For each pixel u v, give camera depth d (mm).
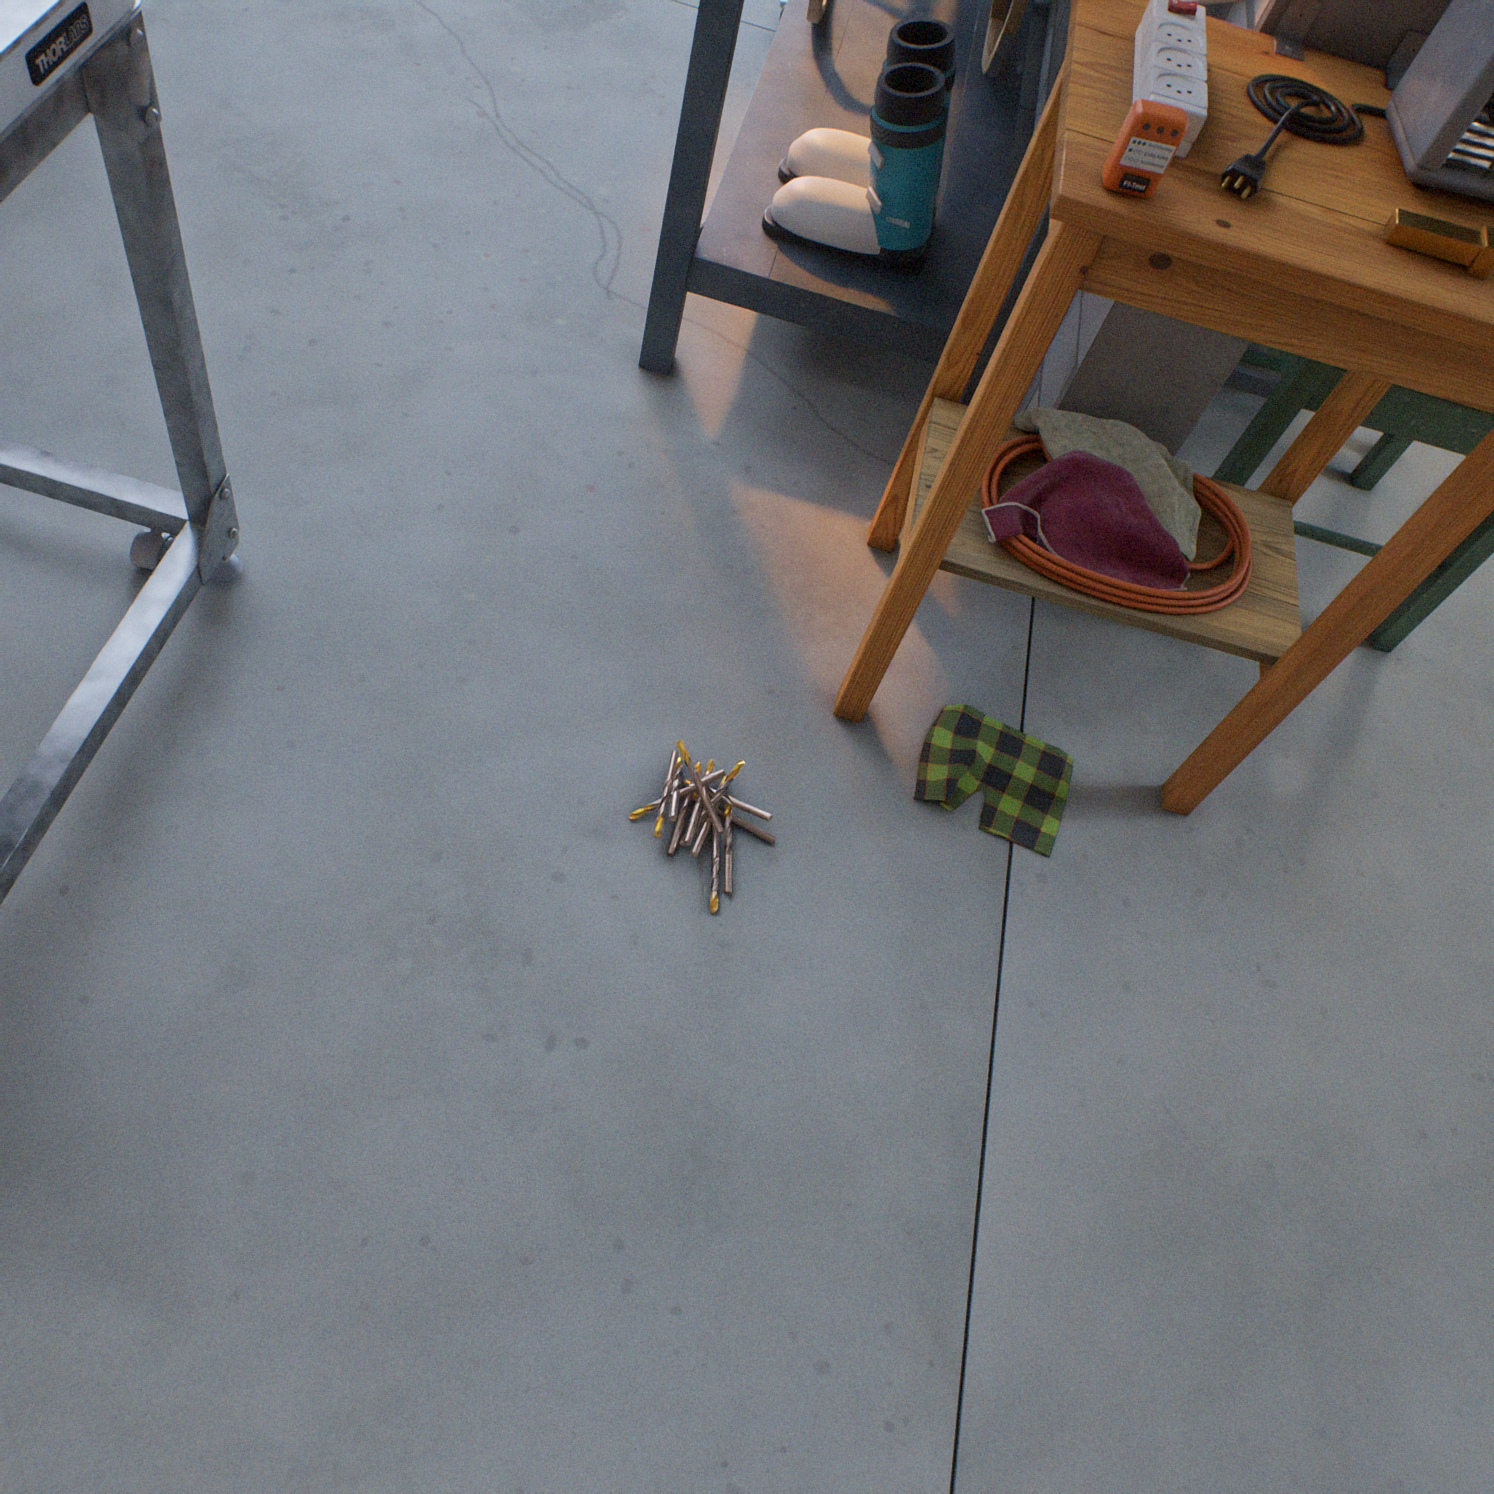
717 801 1610
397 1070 1370
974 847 1659
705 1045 1448
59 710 1526
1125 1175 1456
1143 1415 1319
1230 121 1181
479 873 1511
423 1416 1201
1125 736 1807
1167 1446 1307
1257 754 1834
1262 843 1749
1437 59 1145
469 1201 1311
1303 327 1138
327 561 1717
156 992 1368
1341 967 1663
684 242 1835
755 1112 1416
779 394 2062
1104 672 1866
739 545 1869
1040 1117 1475
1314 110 1222
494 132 2299
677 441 1961
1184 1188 1460
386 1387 1208
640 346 2063
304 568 1704
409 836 1520
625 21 2580
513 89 2382
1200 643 1532
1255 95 1203
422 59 2380
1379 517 2172
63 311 1873
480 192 2200
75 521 1677
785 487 1950
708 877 1564
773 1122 1414
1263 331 1149
